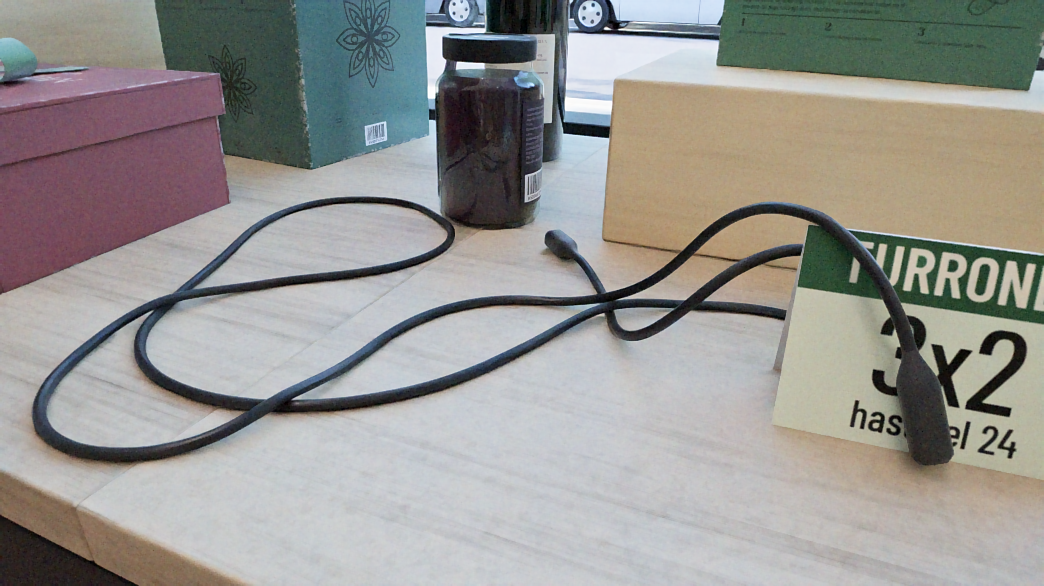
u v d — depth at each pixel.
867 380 0.230
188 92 0.417
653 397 0.257
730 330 0.310
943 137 0.326
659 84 0.367
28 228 0.336
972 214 0.334
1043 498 0.207
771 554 0.185
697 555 0.185
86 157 0.361
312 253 0.388
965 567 0.181
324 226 0.432
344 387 0.259
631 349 0.292
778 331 0.310
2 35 0.535
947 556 0.185
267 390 0.256
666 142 0.378
